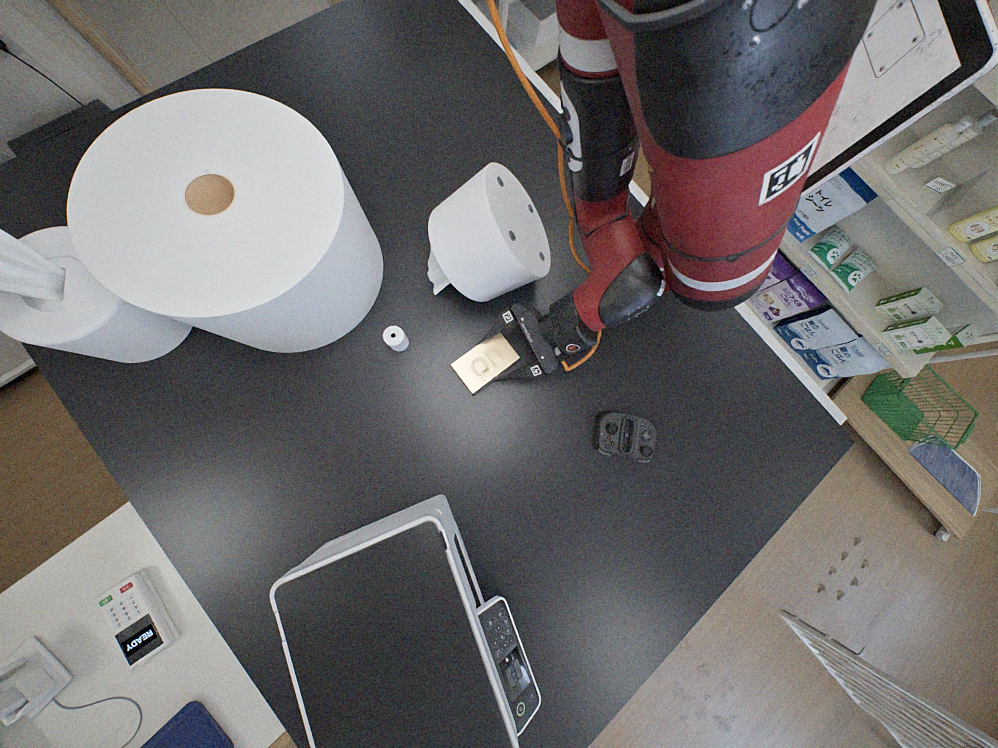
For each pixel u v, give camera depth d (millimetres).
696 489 734
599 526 701
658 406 759
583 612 669
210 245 483
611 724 1387
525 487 700
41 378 1404
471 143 831
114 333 566
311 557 556
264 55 817
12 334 522
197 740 641
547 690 639
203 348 686
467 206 547
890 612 1581
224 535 631
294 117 533
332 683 465
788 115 166
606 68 284
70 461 1362
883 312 1301
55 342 528
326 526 651
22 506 1319
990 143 954
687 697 1433
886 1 311
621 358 771
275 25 1811
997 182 986
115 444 640
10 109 1078
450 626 491
